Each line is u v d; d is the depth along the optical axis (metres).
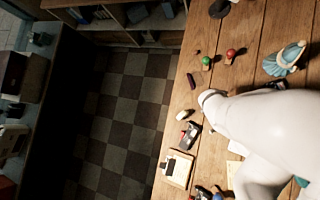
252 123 0.143
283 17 0.563
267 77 0.553
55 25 1.621
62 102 1.750
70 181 1.941
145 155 1.658
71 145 1.959
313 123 0.107
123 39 1.766
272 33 0.568
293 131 0.112
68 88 1.792
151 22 1.355
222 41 0.625
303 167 0.114
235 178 0.317
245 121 0.158
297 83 0.521
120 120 1.825
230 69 0.599
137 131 1.730
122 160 1.741
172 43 1.593
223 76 0.604
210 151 0.581
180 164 0.593
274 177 0.279
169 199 0.605
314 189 0.141
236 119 0.184
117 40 1.834
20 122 1.585
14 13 1.704
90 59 2.013
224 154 0.564
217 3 0.598
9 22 2.962
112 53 2.009
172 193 0.605
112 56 2.002
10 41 2.856
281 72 0.524
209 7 0.658
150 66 1.794
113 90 1.921
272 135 0.122
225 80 0.599
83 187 1.863
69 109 1.851
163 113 1.658
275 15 0.573
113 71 1.963
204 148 0.590
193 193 0.580
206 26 0.656
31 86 1.466
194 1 0.691
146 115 1.722
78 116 1.986
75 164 1.952
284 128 0.116
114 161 1.773
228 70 0.601
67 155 1.927
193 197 0.575
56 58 1.602
